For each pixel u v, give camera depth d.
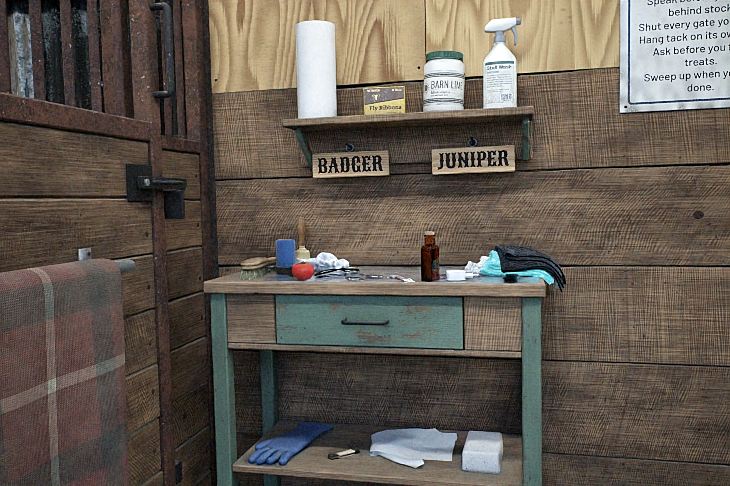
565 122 1.917
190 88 2.123
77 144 1.405
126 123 1.569
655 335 1.899
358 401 2.120
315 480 2.173
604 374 1.939
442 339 1.656
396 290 1.657
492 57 1.842
